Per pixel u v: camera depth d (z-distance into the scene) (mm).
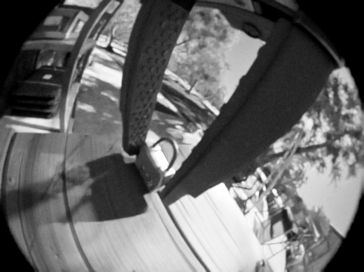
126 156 88
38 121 213
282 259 1410
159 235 60
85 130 923
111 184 64
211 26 2403
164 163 77
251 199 2710
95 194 52
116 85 2054
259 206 2835
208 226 90
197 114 5458
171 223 72
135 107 52
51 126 269
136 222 57
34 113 185
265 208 3205
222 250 75
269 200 3933
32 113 174
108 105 1444
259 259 80
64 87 197
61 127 284
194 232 77
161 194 66
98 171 63
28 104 136
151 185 75
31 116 179
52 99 236
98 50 3550
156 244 54
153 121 2020
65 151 51
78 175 50
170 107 3313
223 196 144
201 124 4433
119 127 1324
